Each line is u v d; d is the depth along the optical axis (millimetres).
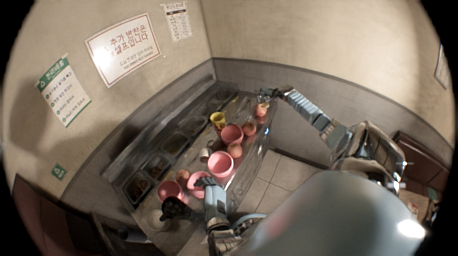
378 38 326
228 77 1215
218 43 1008
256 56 923
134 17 480
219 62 1145
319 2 431
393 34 227
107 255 286
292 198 99
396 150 71
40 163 189
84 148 461
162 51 738
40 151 198
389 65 357
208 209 298
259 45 847
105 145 580
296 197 93
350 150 111
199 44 975
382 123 577
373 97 551
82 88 396
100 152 555
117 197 682
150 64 703
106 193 601
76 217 311
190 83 1045
